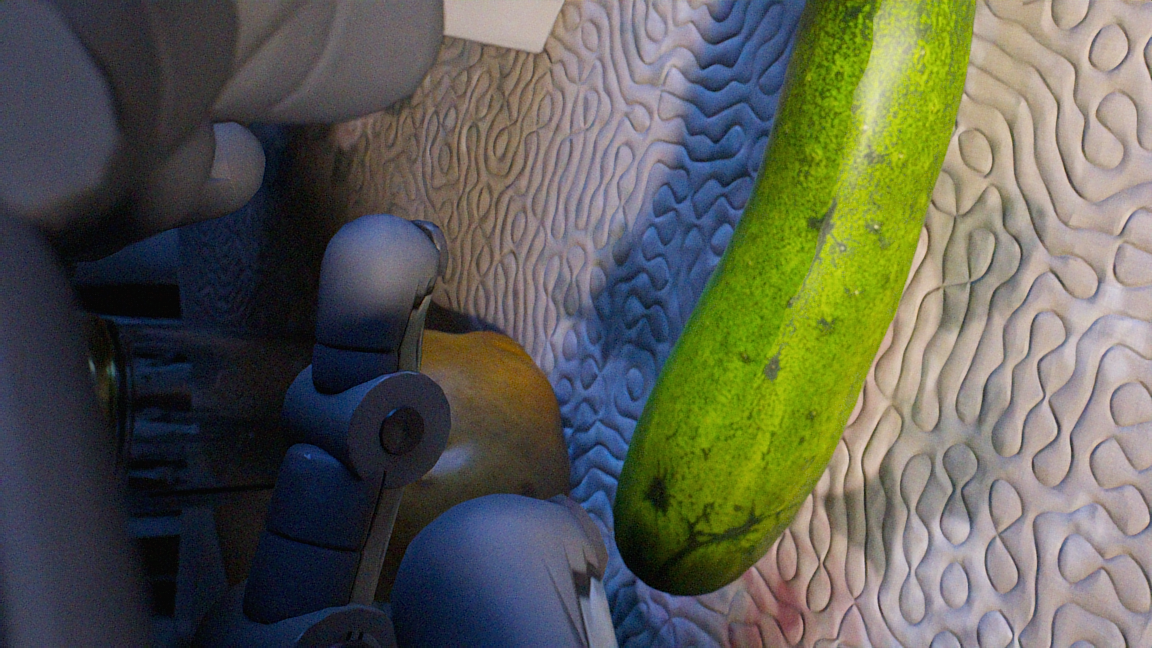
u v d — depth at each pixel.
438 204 0.476
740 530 0.296
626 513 0.300
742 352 0.283
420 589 0.104
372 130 0.519
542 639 0.100
